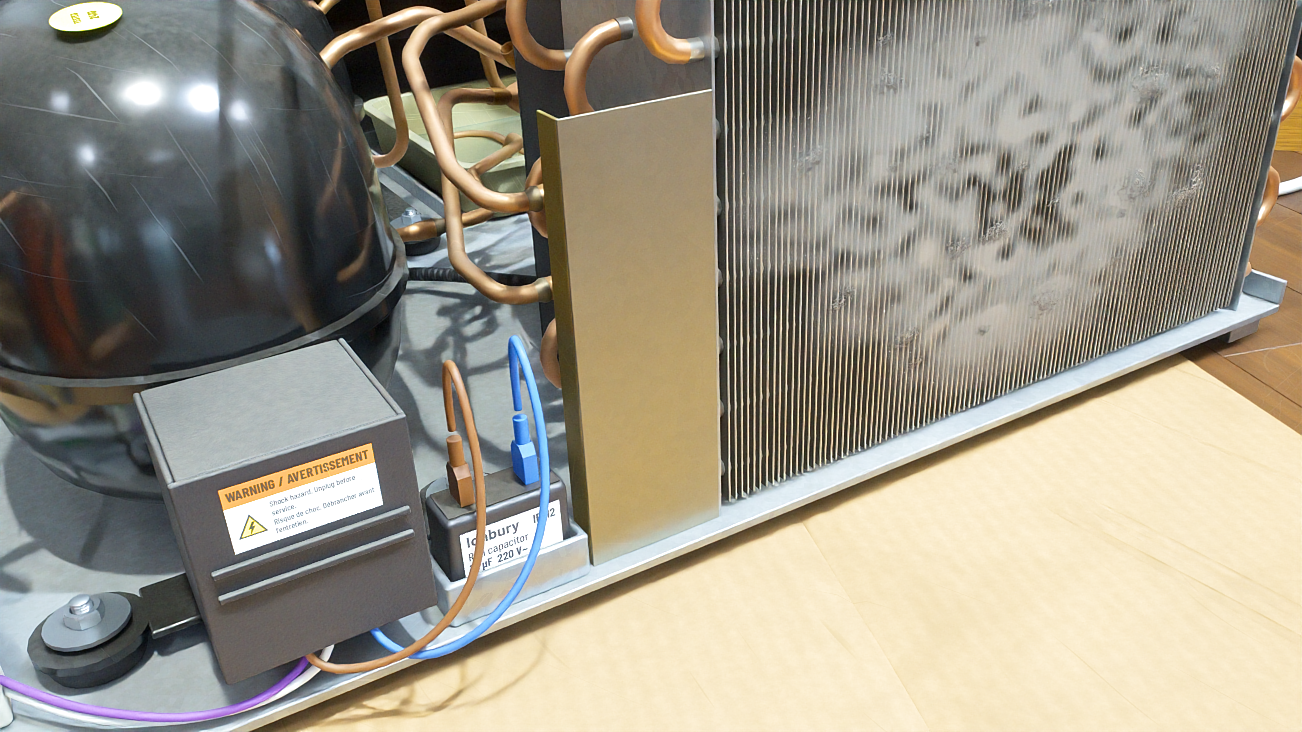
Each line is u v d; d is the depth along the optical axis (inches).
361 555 12.20
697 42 12.58
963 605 14.50
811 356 15.27
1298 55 37.42
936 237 15.58
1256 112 18.43
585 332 13.11
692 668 13.70
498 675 13.74
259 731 13.09
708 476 15.10
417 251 24.63
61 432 13.47
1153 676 13.24
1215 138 18.17
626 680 13.57
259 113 13.03
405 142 21.97
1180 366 19.93
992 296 16.87
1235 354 20.53
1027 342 17.65
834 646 13.93
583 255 12.68
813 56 13.30
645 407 14.04
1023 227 16.51
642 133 12.45
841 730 12.72
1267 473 16.86
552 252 12.94
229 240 12.78
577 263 12.68
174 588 13.90
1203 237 19.09
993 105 15.24
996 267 16.50
